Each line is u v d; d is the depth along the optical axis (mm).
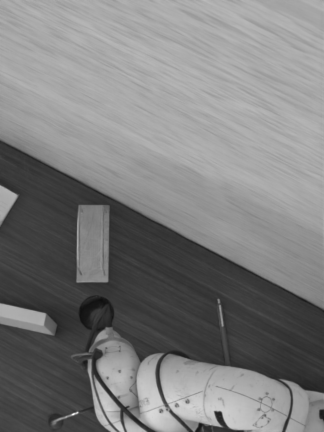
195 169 1210
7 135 1616
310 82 781
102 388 1199
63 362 1576
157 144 1192
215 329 1595
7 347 1580
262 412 1067
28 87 1253
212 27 779
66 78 1126
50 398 1560
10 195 1643
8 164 1665
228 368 1102
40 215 1641
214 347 1587
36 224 1637
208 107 967
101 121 1226
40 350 1580
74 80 1117
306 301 1627
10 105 1400
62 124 1346
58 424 1530
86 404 1558
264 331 1596
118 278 1615
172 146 1166
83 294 1607
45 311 1598
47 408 1555
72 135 1377
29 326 1503
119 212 1645
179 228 1603
